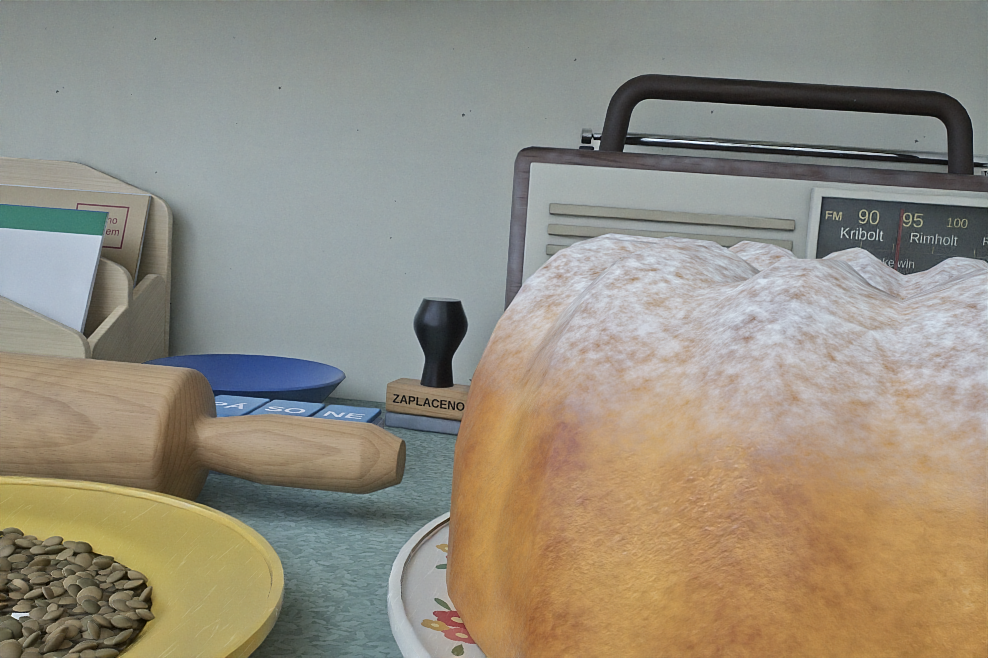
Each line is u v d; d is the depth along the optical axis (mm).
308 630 287
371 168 603
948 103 490
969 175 471
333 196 608
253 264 619
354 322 615
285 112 607
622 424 195
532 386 220
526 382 225
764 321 183
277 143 609
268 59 605
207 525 313
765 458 173
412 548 286
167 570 284
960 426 167
